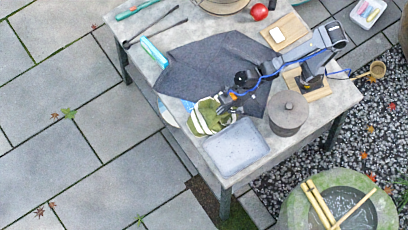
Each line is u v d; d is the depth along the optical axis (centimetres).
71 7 446.0
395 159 420.3
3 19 444.0
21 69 434.9
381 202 355.2
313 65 340.0
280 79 359.7
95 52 437.8
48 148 421.6
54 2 447.0
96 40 440.6
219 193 390.4
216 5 353.5
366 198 352.4
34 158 419.9
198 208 412.1
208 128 348.7
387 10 445.6
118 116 426.8
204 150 349.8
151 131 424.4
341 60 436.6
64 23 443.1
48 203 413.2
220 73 359.6
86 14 444.7
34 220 410.0
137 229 408.9
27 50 438.4
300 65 346.3
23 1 447.2
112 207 412.2
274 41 363.2
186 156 420.4
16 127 424.9
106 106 428.5
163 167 418.6
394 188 415.6
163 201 413.2
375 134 424.4
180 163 419.3
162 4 370.8
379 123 426.2
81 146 421.9
